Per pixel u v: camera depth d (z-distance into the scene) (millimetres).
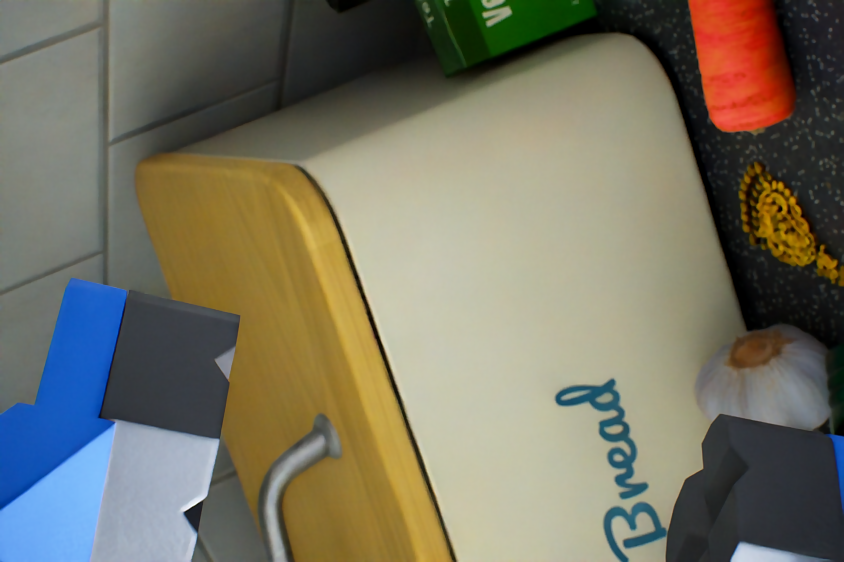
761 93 796
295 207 826
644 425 897
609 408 889
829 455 175
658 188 891
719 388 864
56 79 960
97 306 167
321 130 913
